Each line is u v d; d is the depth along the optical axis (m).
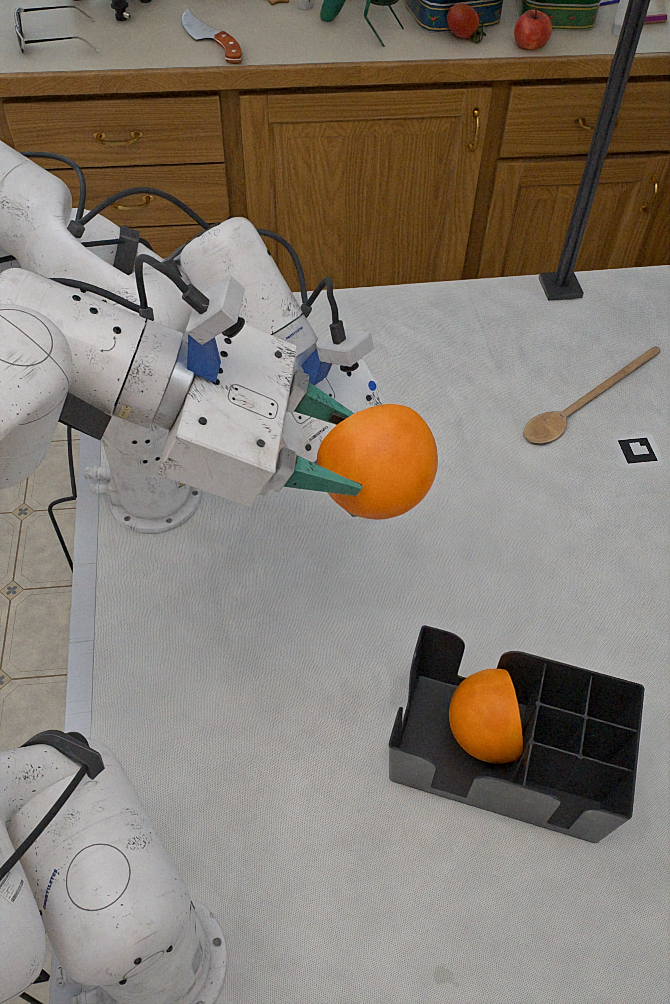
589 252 2.160
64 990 0.830
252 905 0.876
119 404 0.623
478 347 1.379
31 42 1.676
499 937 0.862
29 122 1.755
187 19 1.806
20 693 1.875
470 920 0.871
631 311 1.439
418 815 0.933
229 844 0.911
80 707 1.003
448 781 0.952
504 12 1.861
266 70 1.698
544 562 1.133
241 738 0.981
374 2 1.721
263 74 1.703
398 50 1.750
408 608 1.088
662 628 1.077
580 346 1.385
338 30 1.797
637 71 1.777
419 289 1.463
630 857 0.911
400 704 1.010
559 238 2.117
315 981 0.836
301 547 1.140
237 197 1.961
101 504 1.177
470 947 0.856
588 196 1.327
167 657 1.041
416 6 1.803
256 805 0.936
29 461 0.586
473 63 1.729
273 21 1.816
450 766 0.962
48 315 0.593
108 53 1.719
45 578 2.052
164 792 0.943
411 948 0.855
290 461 0.646
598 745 0.937
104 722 0.990
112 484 1.142
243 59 1.715
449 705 1.006
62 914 0.587
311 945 0.855
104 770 0.652
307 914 0.871
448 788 0.947
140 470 1.070
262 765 0.963
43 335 0.527
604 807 0.924
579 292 1.447
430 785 0.923
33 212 0.781
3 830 0.583
